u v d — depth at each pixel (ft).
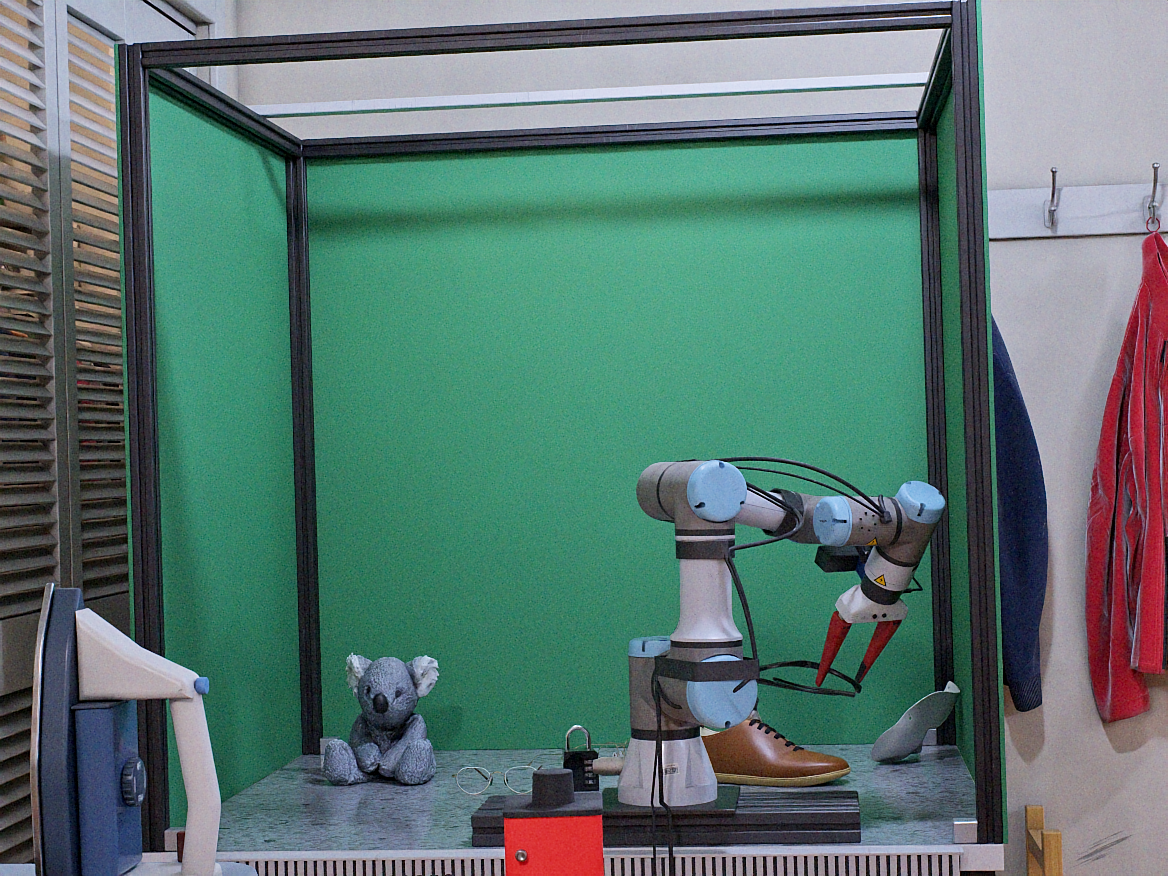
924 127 11.232
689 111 12.952
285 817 9.562
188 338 9.709
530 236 11.565
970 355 8.446
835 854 8.391
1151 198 12.484
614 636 11.500
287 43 8.763
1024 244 12.748
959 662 10.722
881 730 11.340
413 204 11.637
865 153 11.369
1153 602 12.274
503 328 11.578
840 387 11.375
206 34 12.581
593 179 11.529
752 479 11.424
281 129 11.164
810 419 11.392
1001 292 12.760
